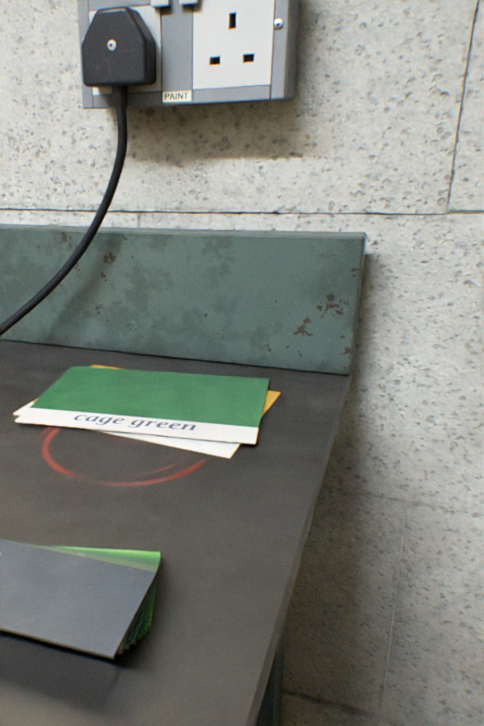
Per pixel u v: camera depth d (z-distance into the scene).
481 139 0.441
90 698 0.223
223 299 0.504
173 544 0.300
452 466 0.519
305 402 0.445
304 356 0.494
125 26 0.440
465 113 0.440
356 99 0.460
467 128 0.442
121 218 0.556
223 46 0.442
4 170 0.583
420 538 0.548
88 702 0.221
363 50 0.449
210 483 0.349
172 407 0.435
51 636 0.228
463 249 0.467
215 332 0.515
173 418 0.418
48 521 0.321
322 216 0.495
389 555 0.564
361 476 0.550
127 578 0.255
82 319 0.558
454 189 0.457
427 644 0.578
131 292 0.532
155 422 0.414
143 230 0.518
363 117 0.462
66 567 0.262
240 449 0.384
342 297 0.470
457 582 0.549
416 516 0.544
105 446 0.393
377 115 0.459
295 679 0.643
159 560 0.274
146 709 0.218
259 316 0.497
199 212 0.531
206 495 0.338
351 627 0.601
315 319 0.482
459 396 0.500
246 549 0.295
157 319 0.531
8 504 0.337
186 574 0.280
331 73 0.461
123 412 0.430
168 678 0.229
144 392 0.461
